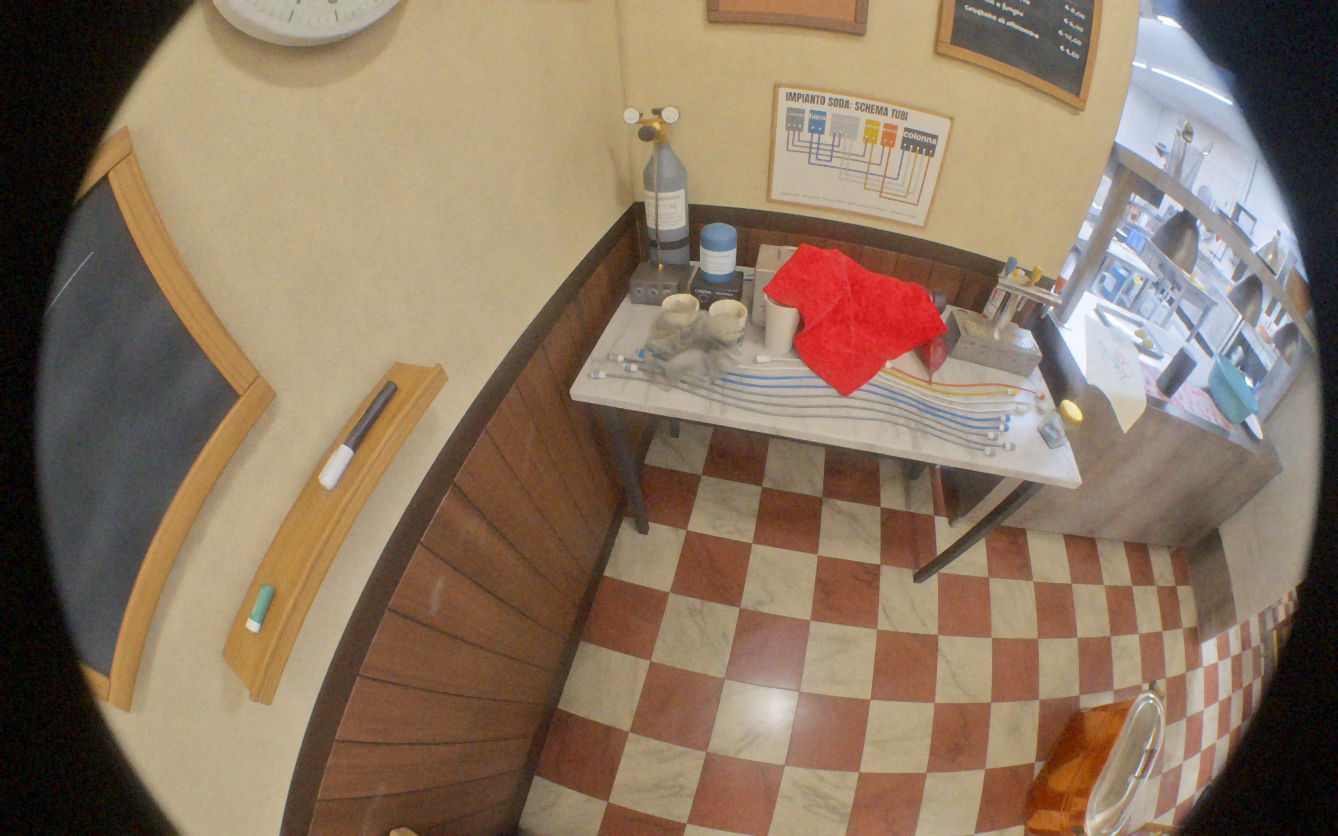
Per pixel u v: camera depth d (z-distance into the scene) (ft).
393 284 1.303
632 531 4.979
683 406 2.659
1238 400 1.676
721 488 5.317
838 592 4.349
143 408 0.426
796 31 2.023
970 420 2.485
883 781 2.929
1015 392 2.578
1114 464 2.839
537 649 3.094
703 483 5.376
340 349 1.129
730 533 4.913
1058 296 2.166
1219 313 6.061
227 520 0.735
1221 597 2.267
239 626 0.705
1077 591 3.810
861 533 4.792
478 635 2.222
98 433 0.281
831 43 2.025
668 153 2.720
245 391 0.751
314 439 1.073
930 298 2.711
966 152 2.305
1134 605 3.398
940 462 2.368
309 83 0.632
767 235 3.489
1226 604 2.091
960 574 4.299
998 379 2.732
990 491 3.788
